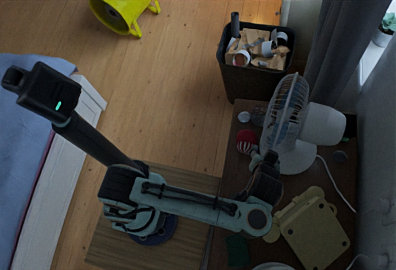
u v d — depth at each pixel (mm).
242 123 1083
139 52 2327
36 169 1549
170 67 2238
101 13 2297
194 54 2254
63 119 444
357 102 1138
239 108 1107
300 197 938
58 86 434
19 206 1448
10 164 1483
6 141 1533
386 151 812
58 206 1796
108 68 2307
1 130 1553
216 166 1906
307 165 981
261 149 1021
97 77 2288
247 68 1569
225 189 1002
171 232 987
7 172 1462
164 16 2431
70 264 1793
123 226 781
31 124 1563
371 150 929
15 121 1570
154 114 2105
